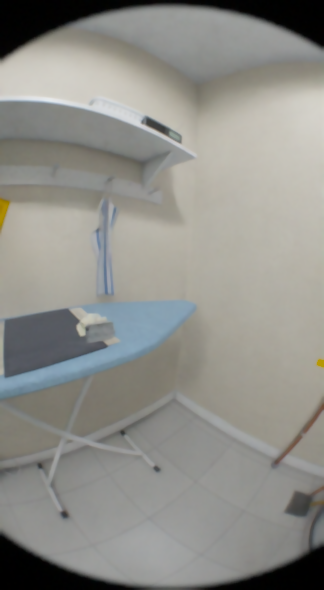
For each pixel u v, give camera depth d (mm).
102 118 315
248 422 824
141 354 380
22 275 454
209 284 943
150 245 808
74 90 301
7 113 139
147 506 439
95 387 754
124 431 915
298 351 630
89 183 520
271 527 217
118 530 272
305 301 598
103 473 592
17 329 348
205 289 966
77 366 281
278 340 699
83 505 364
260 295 747
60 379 252
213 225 872
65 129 326
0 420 397
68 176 457
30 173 360
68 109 237
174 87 574
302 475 475
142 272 813
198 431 960
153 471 658
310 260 562
